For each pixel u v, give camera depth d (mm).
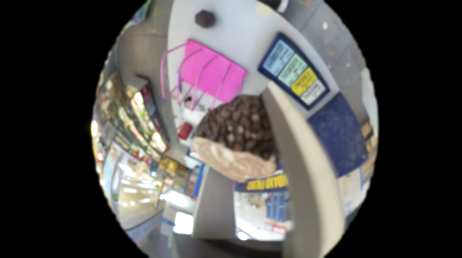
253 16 180
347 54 423
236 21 198
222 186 68
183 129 594
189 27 213
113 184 1271
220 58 280
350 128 185
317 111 360
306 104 355
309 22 460
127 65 949
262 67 292
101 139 422
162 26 632
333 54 563
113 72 760
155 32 667
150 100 1486
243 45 252
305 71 257
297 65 252
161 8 421
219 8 170
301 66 250
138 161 2920
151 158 2143
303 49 211
